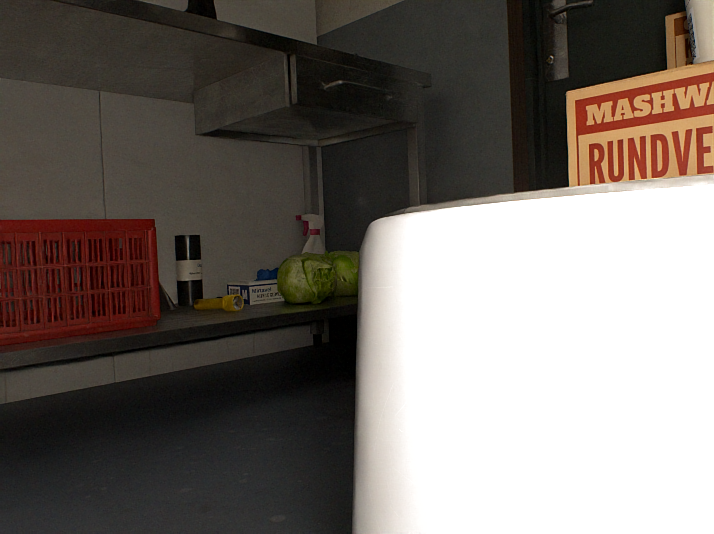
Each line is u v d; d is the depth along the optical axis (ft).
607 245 0.316
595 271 0.319
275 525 2.731
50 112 5.410
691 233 0.291
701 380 0.284
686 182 0.314
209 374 6.056
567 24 5.783
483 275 0.377
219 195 6.638
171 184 6.241
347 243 7.517
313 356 6.806
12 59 4.628
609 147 1.670
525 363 0.352
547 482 0.339
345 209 7.509
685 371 0.289
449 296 0.406
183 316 4.949
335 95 5.108
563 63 5.821
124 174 5.893
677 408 0.291
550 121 5.974
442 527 0.408
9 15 3.766
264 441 3.920
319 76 4.984
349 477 3.263
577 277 0.327
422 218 0.452
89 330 4.083
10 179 5.182
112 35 4.232
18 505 3.027
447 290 0.408
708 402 0.282
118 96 5.848
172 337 4.192
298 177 7.408
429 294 0.425
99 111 5.722
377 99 5.464
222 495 3.085
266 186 7.076
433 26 6.364
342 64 5.236
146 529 2.730
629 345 0.307
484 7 5.898
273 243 7.146
